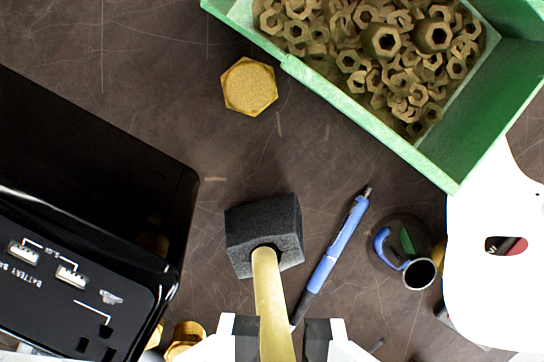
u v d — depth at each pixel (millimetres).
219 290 333
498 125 235
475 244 308
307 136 291
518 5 214
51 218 155
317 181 306
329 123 289
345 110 212
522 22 230
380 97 276
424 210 330
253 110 246
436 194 325
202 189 296
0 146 161
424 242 306
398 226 314
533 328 318
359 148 300
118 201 188
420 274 322
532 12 210
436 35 249
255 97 243
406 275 336
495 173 315
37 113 208
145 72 255
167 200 220
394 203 323
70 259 161
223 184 296
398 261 300
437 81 268
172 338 320
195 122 274
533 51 236
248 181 298
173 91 263
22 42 231
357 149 300
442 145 275
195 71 260
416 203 326
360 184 312
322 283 334
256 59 263
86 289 168
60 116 223
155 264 172
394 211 326
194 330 331
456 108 282
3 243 153
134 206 194
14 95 207
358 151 301
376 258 321
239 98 242
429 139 293
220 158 288
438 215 334
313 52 248
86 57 244
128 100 261
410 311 372
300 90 276
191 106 269
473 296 303
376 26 226
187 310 337
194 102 269
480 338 303
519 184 325
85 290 169
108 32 240
